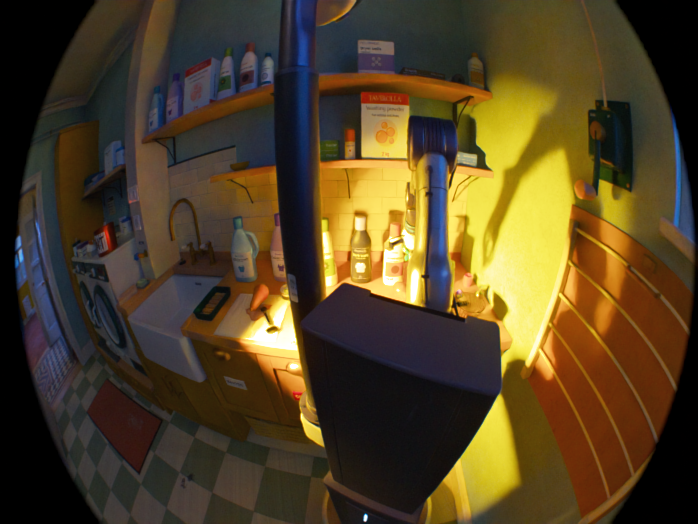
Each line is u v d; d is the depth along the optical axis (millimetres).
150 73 674
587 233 313
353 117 1003
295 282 264
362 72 748
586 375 259
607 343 220
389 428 193
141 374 1018
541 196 511
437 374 149
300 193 230
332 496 375
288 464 1038
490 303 858
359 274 1022
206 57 844
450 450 165
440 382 146
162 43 658
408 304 236
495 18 489
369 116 794
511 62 507
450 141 315
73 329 850
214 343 716
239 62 882
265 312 823
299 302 274
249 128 1024
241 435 1027
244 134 1034
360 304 229
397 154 842
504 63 551
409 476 213
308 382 329
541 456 349
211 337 707
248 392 822
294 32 170
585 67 192
